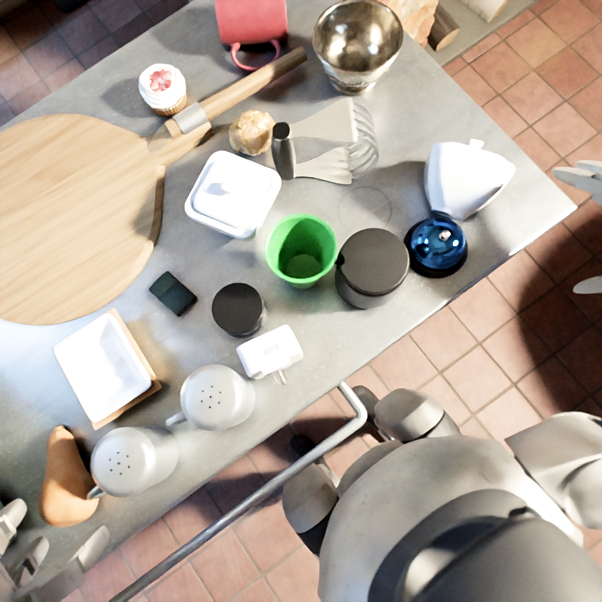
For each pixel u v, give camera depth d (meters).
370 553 0.390
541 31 1.719
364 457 0.763
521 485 0.381
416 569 0.314
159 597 1.418
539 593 0.203
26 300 0.676
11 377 0.661
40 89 1.820
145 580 0.608
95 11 1.878
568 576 0.208
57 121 0.731
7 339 0.672
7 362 0.665
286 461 1.473
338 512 0.483
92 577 1.443
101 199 0.698
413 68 0.716
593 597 0.203
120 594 0.608
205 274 0.672
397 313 0.641
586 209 1.571
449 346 1.510
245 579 1.411
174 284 0.659
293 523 0.792
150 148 0.706
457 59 1.720
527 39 1.716
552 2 1.742
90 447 0.633
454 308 1.534
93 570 1.447
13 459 0.637
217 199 0.602
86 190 0.703
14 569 0.529
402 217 0.668
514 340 1.499
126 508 0.613
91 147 0.716
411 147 0.689
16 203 0.709
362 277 0.560
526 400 1.461
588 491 0.371
